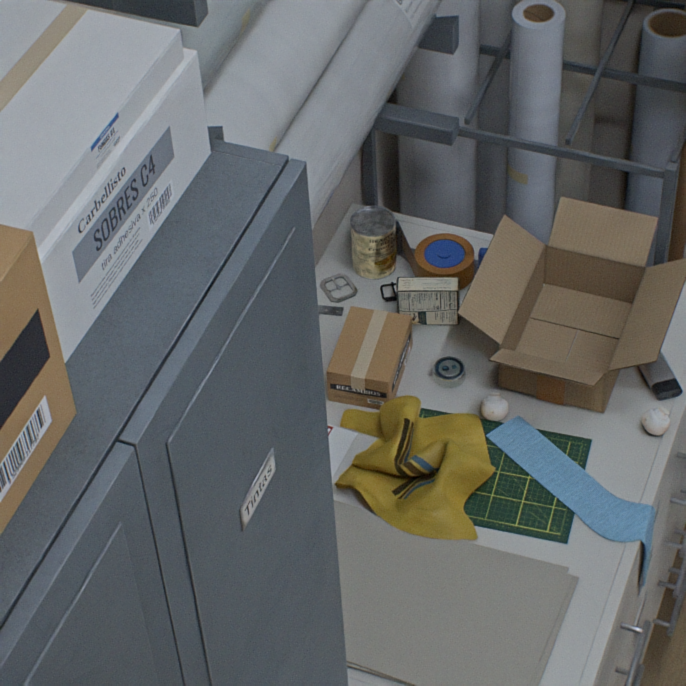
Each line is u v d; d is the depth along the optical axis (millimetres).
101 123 1534
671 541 3105
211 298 1609
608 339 2971
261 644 1980
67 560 1410
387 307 3059
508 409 2877
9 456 1405
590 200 3798
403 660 2527
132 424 1505
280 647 2058
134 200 1608
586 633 2562
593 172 3738
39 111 1550
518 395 2897
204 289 1615
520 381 2875
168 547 1625
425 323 3018
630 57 3488
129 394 1527
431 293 2963
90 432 1498
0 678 1342
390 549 2668
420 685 2496
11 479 1418
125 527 1512
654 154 3390
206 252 1650
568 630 2567
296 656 2146
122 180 1574
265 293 1706
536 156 3190
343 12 2319
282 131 2202
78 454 1482
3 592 1384
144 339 1574
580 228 2994
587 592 2613
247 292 1665
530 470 2776
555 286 3063
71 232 1504
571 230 2998
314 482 2029
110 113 1543
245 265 1642
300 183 1737
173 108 1640
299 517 2004
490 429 2845
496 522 2711
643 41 3240
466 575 2627
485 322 2845
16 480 1428
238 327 1655
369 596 2609
